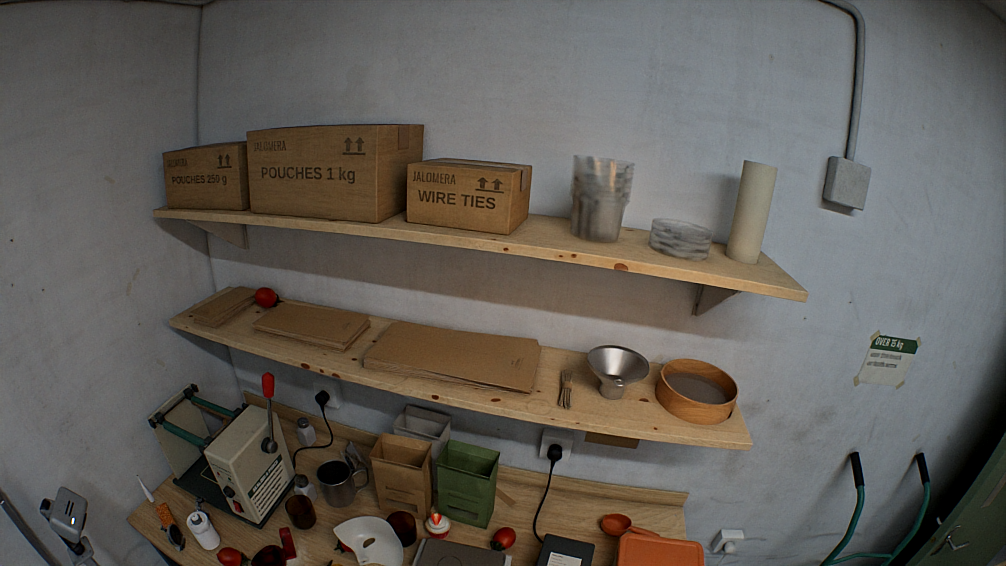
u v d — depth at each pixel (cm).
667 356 96.4
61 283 63.4
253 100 92.9
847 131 66.0
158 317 98.7
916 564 72.8
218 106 95.6
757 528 113.0
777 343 88.6
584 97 78.3
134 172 81.3
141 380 92.9
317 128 69.0
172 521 84.1
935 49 48.9
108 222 76.1
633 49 72.1
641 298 92.4
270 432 94.2
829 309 82.0
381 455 106.0
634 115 77.5
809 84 64.9
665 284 89.9
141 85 74.6
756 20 62.8
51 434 59.2
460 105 84.2
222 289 117.0
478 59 79.4
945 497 91.3
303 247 107.0
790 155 72.2
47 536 50.3
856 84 60.0
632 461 111.1
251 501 88.6
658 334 94.8
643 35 70.4
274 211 77.9
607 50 73.4
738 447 71.4
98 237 73.6
